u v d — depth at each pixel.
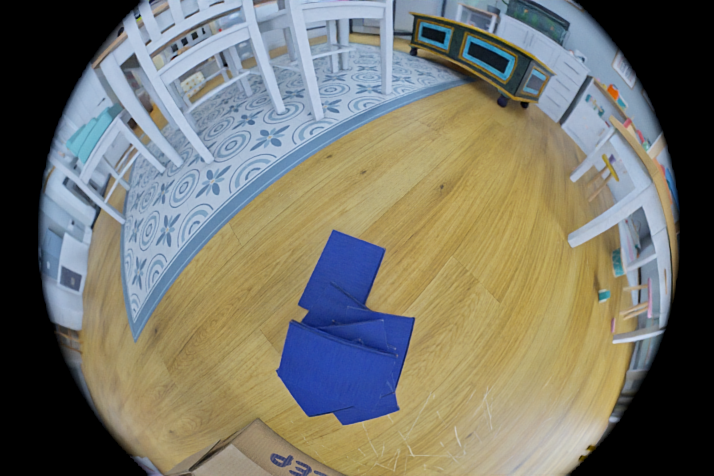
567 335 0.286
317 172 0.510
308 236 0.435
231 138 0.609
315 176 0.504
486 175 0.513
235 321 0.353
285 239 0.432
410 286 0.388
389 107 0.648
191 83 0.955
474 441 0.204
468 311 0.360
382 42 0.468
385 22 0.373
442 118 0.632
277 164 0.527
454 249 0.418
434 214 0.455
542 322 0.324
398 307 0.371
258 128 0.619
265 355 0.326
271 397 0.284
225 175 0.523
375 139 0.563
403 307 0.371
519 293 0.366
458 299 0.372
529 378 0.261
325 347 0.270
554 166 0.576
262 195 0.484
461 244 0.423
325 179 0.499
